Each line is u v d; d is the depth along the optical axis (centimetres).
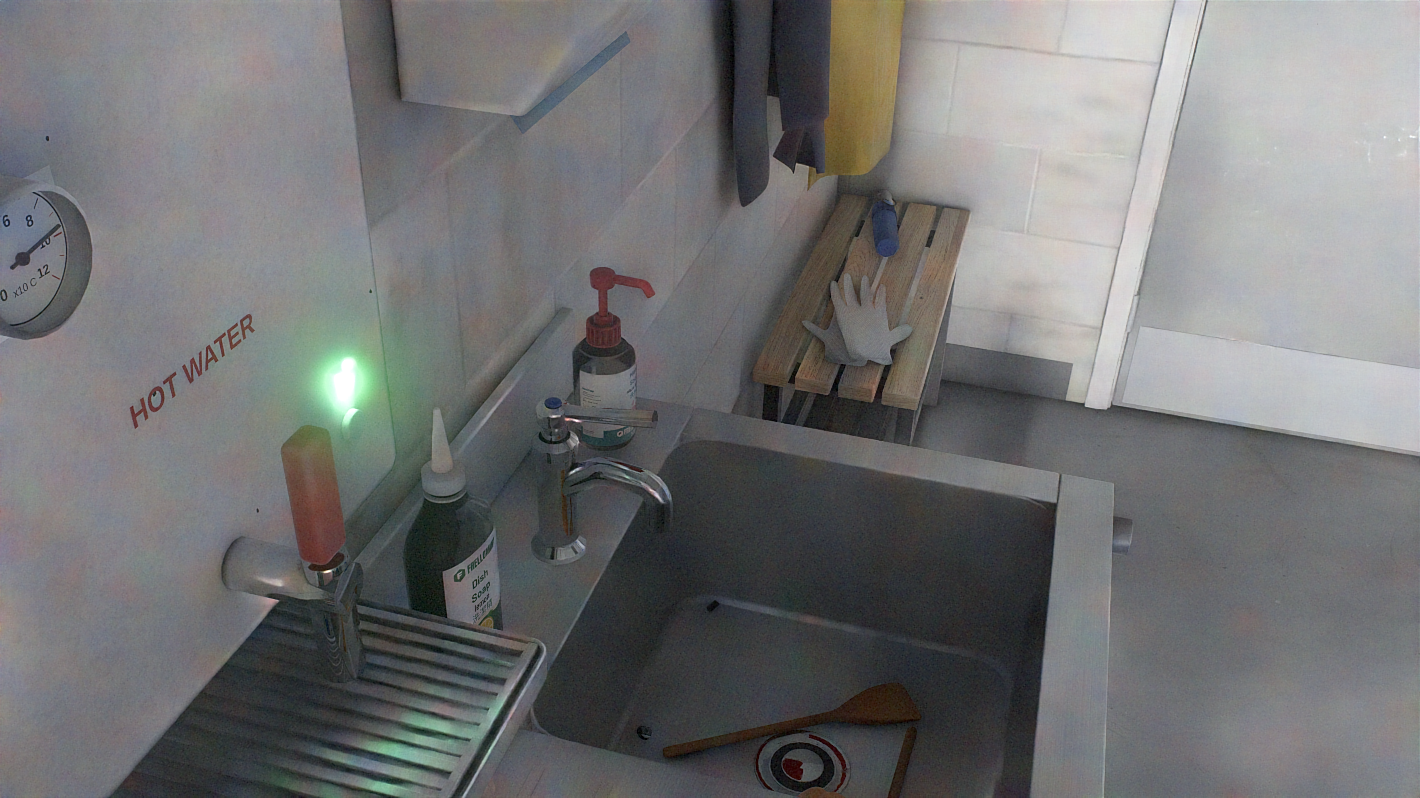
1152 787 201.6
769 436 124.7
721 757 115.7
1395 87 244.6
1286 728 213.0
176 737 63.7
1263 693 219.7
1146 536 255.7
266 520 57.8
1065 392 297.1
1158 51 253.1
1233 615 236.5
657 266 157.6
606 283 113.7
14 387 41.6
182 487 51.3
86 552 46.4
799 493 124.3
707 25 160.6
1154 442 284.4
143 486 48.9
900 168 280.6
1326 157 254.7
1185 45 250.0
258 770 62.1
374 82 84.6
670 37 146.4
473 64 84.5
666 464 121.5
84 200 43.2
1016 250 282.8
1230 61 250.5
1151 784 202.1
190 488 51.8
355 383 63.5
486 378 111.7
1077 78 260.2
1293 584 244.4
